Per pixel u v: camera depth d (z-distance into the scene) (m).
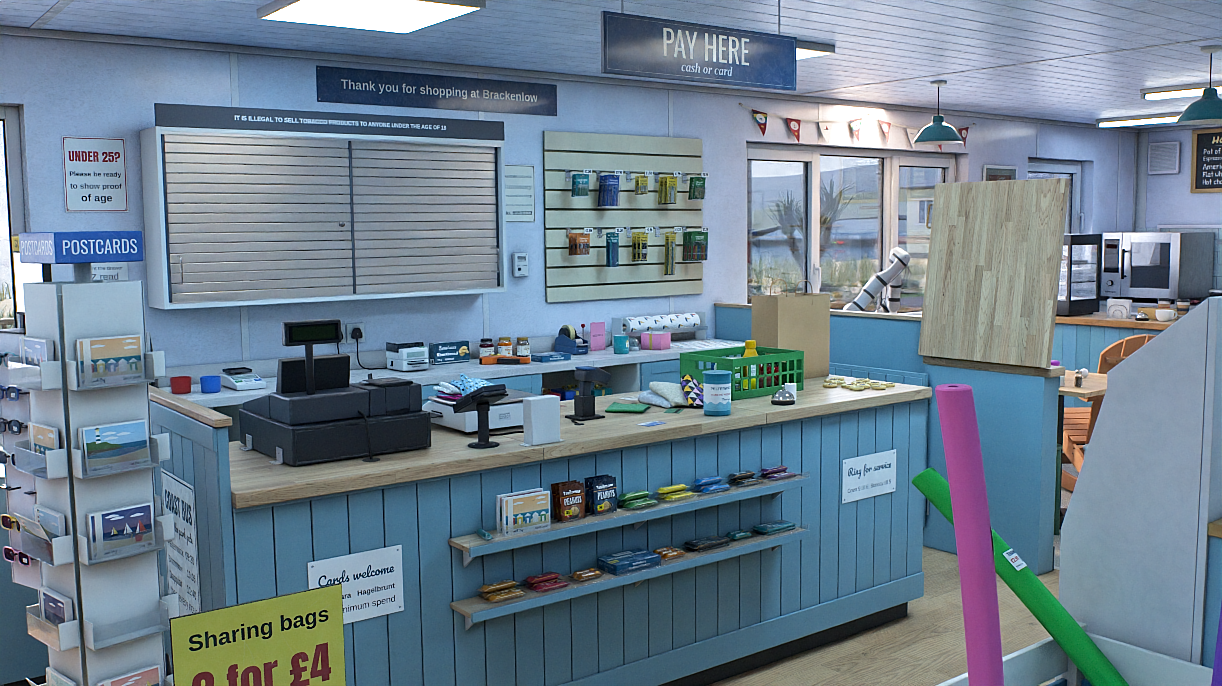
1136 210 9.315
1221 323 2.294
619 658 3.408
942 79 6.071
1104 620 2.529
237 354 4.800
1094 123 8.752
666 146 6.139
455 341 5.332
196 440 2.712
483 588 3.054
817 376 4.528
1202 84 6.237
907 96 6.859
